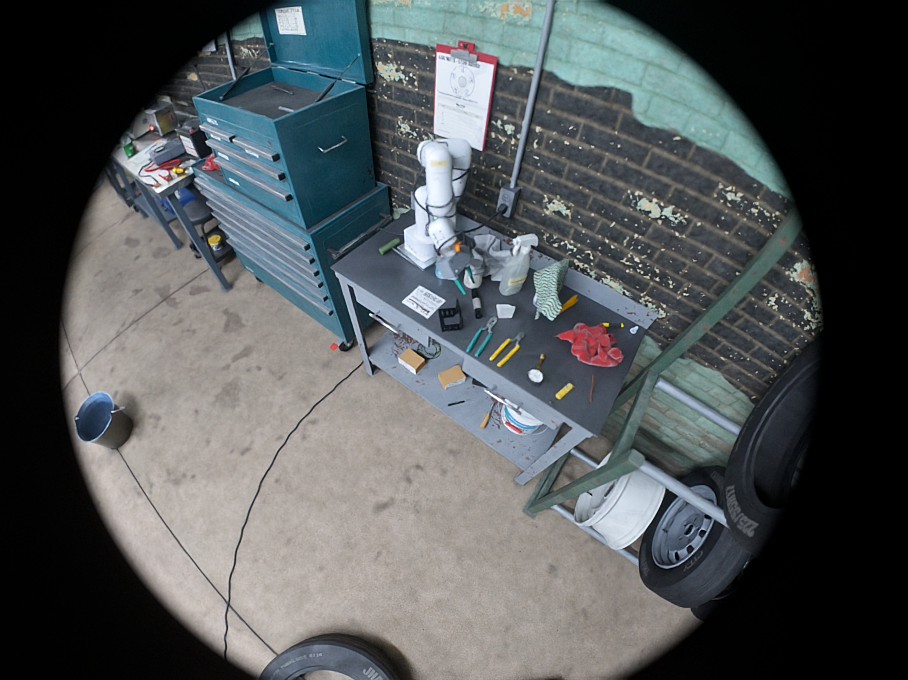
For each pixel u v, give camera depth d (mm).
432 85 1100
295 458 1775
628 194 973
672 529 1398
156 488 1618
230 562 1464
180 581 1378
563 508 1609
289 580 1447
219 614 1322
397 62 1108
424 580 1487
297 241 1405
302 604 1394
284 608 1377
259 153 1126
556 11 729
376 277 1317
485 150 1170
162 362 2053
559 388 1077
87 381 1929
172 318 2257
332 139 1215
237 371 2049
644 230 1014
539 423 1477
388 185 1604
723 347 1090
